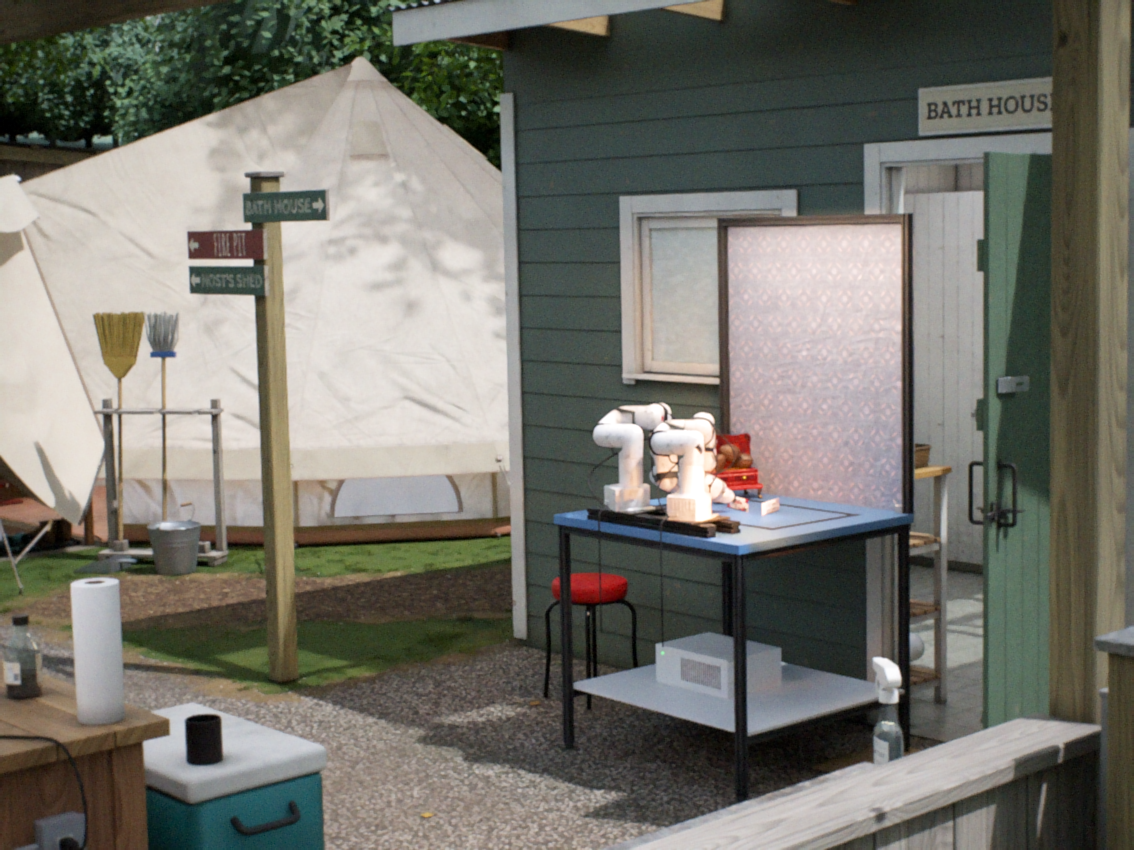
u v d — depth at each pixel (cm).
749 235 676.9
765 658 636.2
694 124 711.5
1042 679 551.6
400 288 1181.5
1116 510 302.5
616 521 620.1
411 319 1162.4
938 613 695.0
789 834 251.5
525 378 797.9
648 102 728.7
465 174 1292.3
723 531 596.9
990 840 283.6
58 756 357.1
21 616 391.4
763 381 677.7
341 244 1205.3
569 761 636.2
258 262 740.3
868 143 650.6
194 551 1004.9
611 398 758.8
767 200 685.4
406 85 2573.5
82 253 1169.2
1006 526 520.6
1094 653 301.2
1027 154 525.9
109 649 368.8
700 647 644.2
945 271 945.2
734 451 670.9
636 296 742.2
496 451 1087.5
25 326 1115.4
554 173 773.0
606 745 654.8
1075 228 296.9
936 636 697.4
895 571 662.0
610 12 678.6
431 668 775.4
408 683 750.6
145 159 1225.9
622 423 638.5
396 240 1213.1
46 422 1088.0
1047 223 539.0
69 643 838.4
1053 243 300.1
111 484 1046.2
